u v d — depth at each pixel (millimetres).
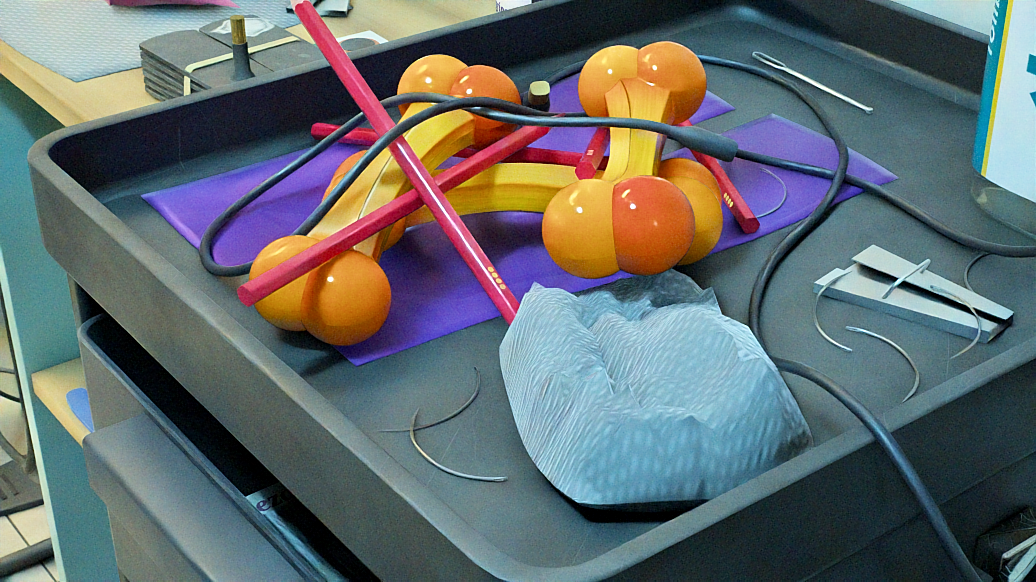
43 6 1051
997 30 606
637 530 468
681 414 459
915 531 499
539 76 768
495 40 753
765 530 439
